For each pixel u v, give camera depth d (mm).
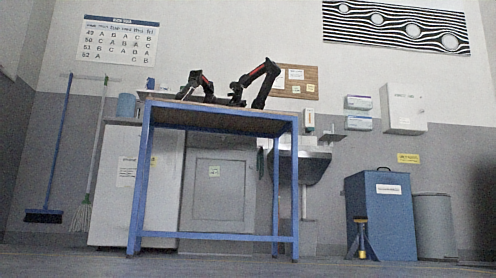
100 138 2862
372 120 3196
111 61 3048
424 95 3332
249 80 2271
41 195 2691
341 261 2104
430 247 2584
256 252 2759
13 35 2514
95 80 2991
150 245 2130
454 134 3256
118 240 2116
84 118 2891
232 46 3233
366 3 3507
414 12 3547
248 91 3130
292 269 1389
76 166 2779
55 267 1104
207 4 3324
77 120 2880
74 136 2841
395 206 2557
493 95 3424
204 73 3127
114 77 3018
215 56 3185
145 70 3069
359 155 3088
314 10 3448
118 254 1905
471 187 3130
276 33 3326
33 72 2846
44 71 2959
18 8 2554
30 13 2712
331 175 3007
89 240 2097
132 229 1636
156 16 3225
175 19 3240
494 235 3033
